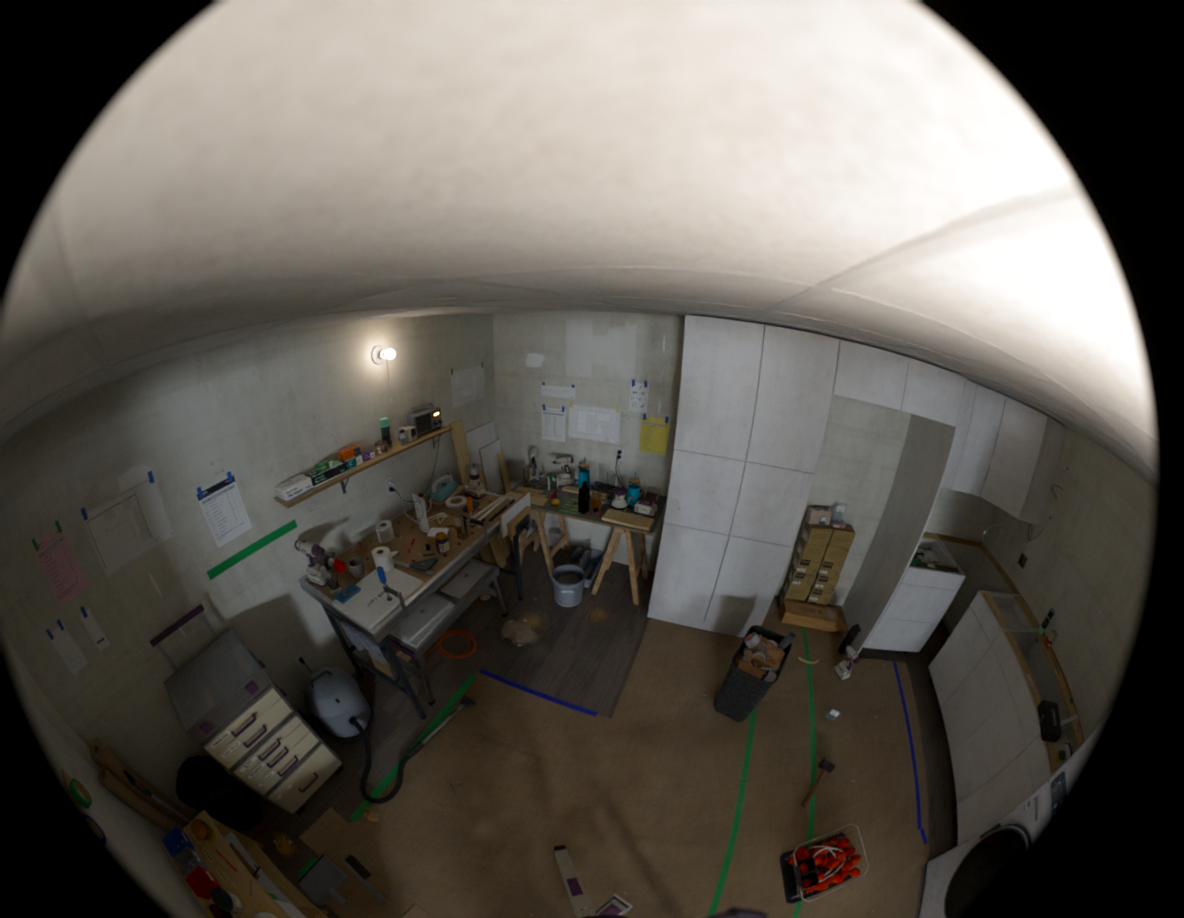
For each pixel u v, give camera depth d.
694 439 1.987
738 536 2.085
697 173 0.138
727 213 0.193
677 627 2.529
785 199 0.144
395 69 0.050
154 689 0.674
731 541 2.116
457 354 2.568
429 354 2.299
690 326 1.761
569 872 0.838
